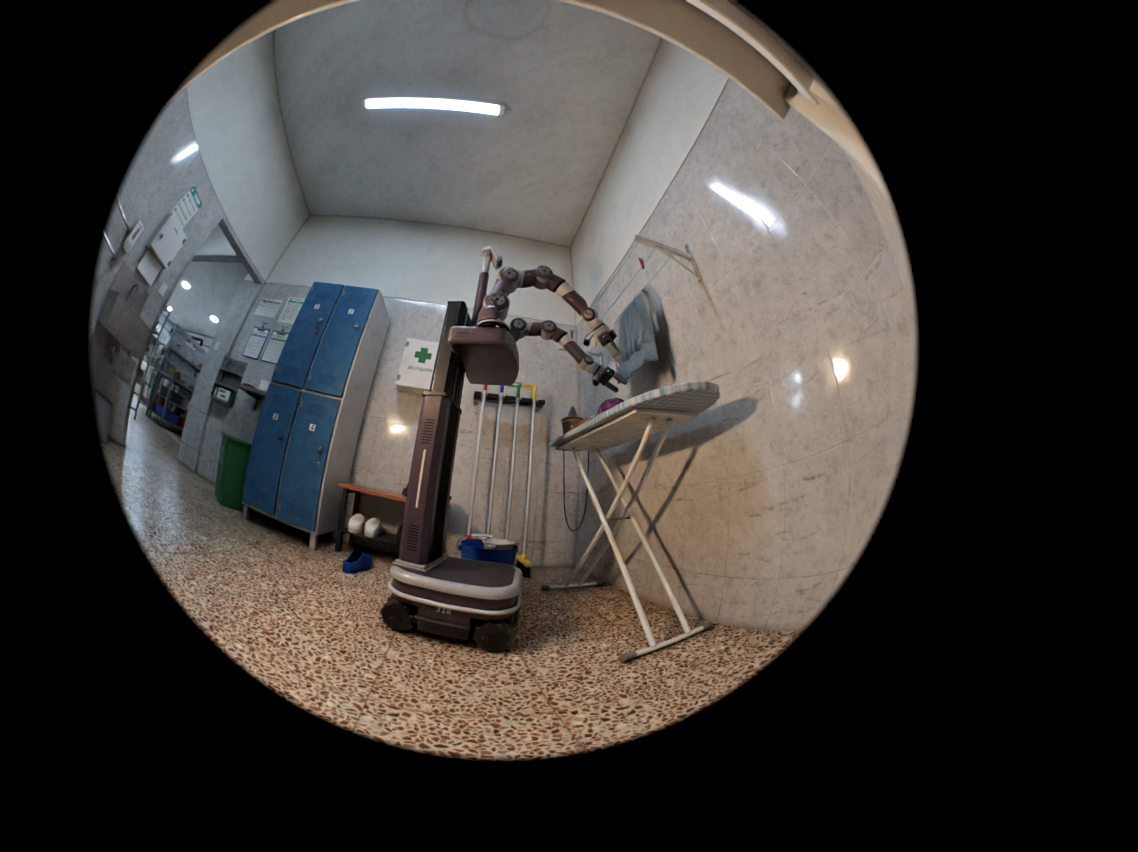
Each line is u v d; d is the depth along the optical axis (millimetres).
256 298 2276
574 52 1382
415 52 1415
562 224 2970
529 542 1767
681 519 923
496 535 1762
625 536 1267
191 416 1578
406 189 2680
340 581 866
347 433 1700
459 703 267
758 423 690
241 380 1886
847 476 285
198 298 4663
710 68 745
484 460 2012
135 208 480
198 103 588
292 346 1670
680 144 1183
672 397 789
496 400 2089
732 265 890
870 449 227
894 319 185
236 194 1584
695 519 847
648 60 1291
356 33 1137
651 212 1526
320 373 1629
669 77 1142
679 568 813
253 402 1834
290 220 2554
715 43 102
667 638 500
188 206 1063
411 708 213
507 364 1191
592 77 1553
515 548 1219
